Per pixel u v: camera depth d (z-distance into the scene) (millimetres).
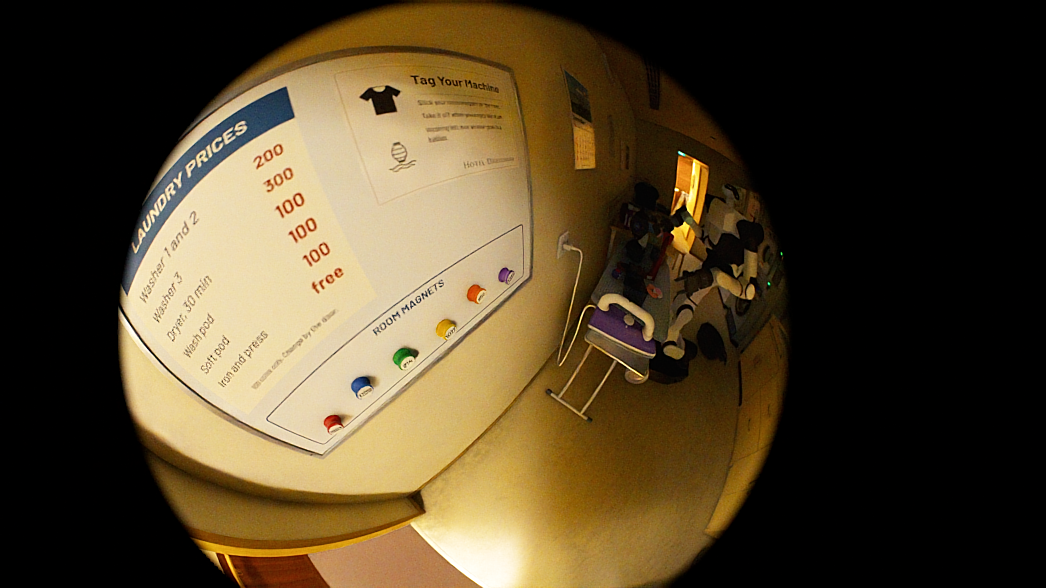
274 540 125
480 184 261
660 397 947
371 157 147
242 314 130
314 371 229
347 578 462
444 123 164
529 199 352
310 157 106
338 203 157
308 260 166
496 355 646
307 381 226
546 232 494
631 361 456
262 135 53
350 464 401
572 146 370
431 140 173
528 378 1210
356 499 529
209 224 62
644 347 433
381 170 164
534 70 139
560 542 590
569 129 319
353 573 512
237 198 75
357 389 275
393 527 578
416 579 531
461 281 348
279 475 242
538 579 428
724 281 262
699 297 558
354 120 106
